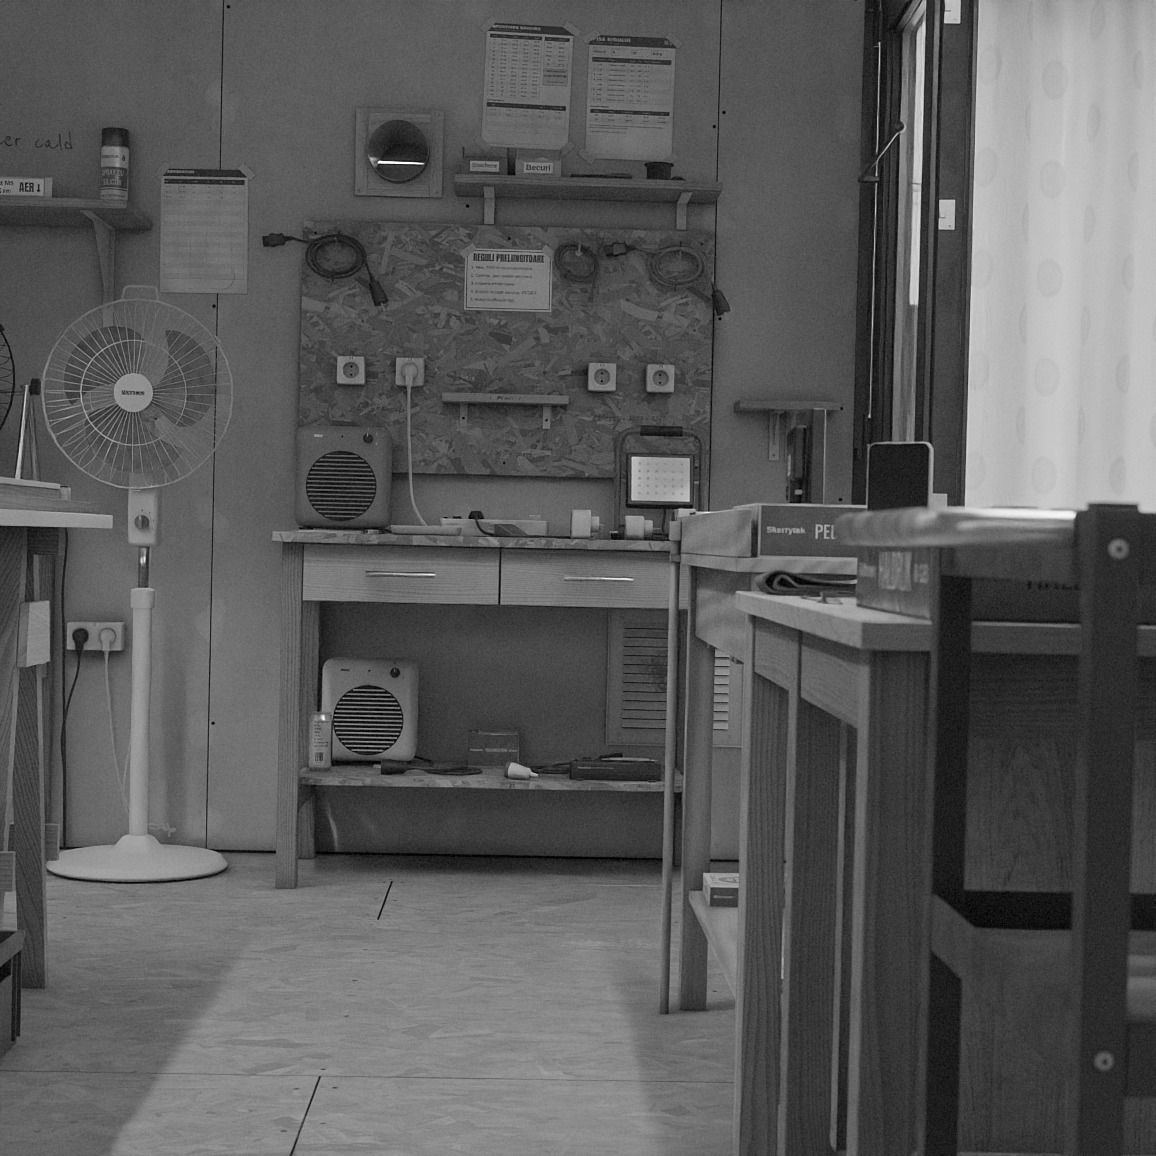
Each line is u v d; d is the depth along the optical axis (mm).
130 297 4941
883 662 1593
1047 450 4904
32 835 3398
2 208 4665
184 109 4936
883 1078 1599
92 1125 2670
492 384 4948
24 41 4922
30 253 4932
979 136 4768
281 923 4086
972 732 1604
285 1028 3219
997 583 1592
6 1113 2716
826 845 2003
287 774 4482
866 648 1562
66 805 4925
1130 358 4768
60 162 4930
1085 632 1091
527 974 3662
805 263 4989
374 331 4937
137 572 4954
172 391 4584
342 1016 3309
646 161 4973
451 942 3936
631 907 4359
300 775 4730
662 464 4837
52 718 4955
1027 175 4778
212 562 4964
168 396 4582
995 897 1499
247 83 4940
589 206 4971
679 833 4929
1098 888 1081
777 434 4990
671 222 4977
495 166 4770
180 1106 2769
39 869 3411
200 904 4274
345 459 4761
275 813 4976
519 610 4984
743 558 2516
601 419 4958
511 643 4985
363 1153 2577
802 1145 2008
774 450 4990
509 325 4947
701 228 4980
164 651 4960
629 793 5001
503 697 4987
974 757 2053
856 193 4990
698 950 3410
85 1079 2893
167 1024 3227
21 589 3223
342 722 4763
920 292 4281
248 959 3734
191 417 4577
